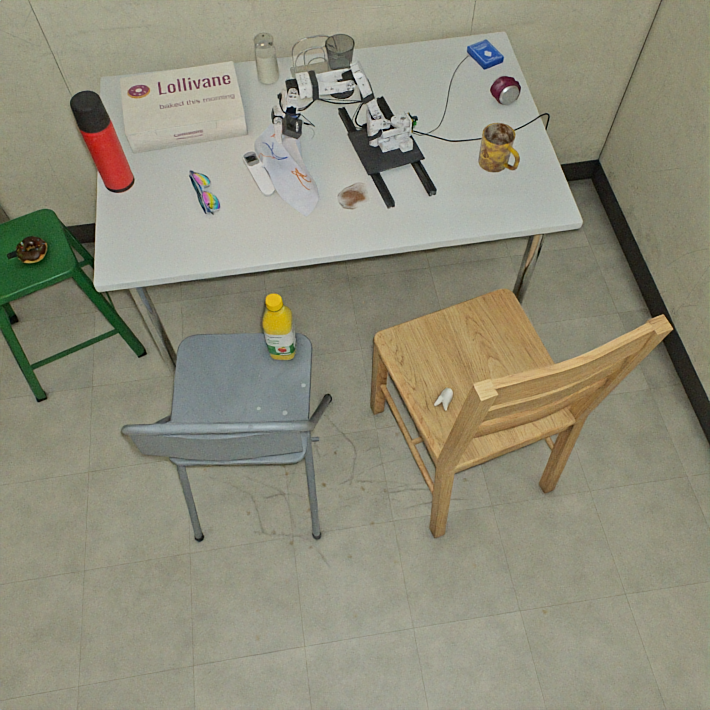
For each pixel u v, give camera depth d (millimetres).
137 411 2328
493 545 2086
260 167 1812
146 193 1822
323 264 2622
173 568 2069
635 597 2008
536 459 2220
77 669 1939
